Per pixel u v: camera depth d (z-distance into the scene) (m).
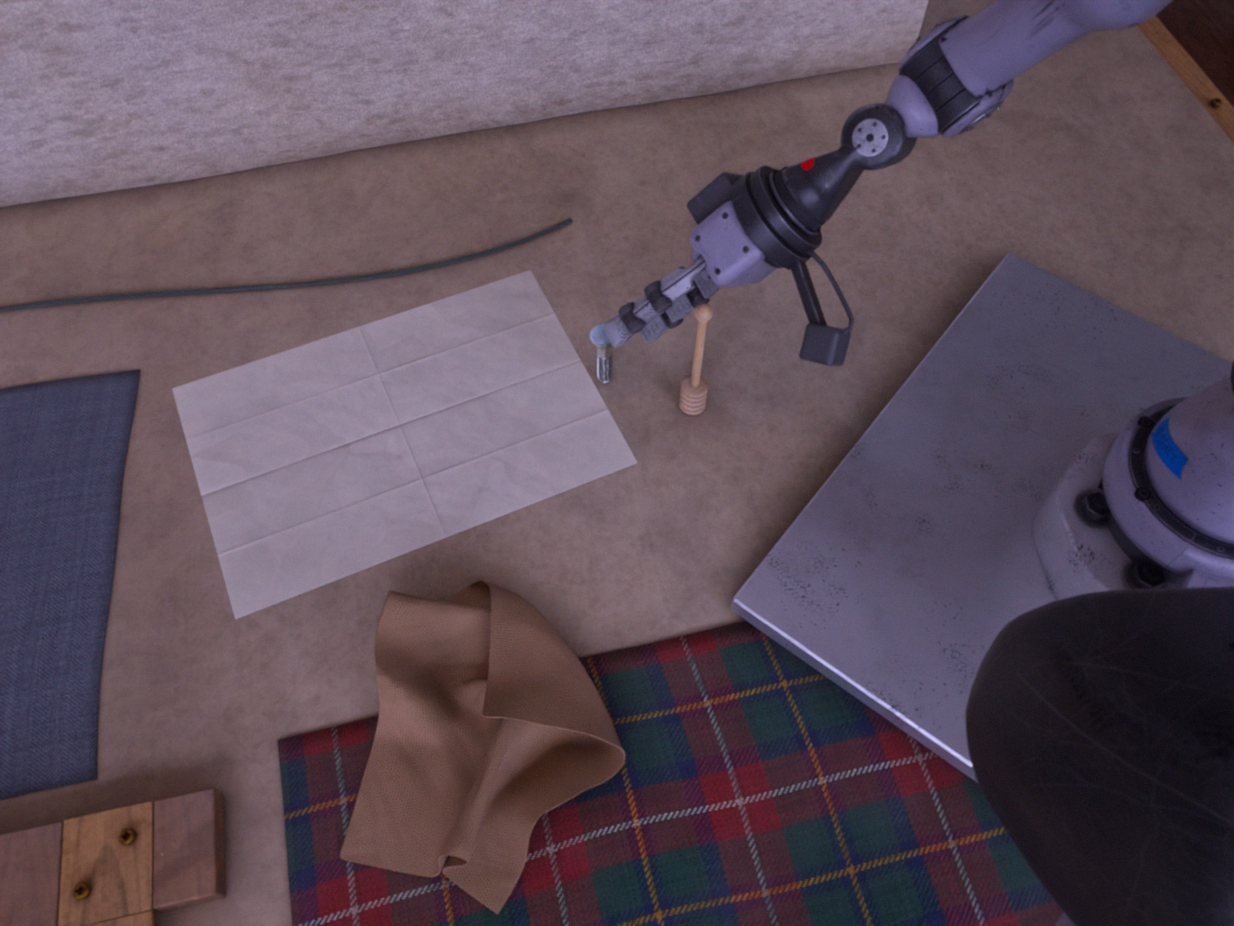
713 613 0.653
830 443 0.724
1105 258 0.824
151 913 0.539
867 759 0.600
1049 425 0.710
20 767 0.595
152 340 0.773
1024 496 0.678
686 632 0.645
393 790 0.587
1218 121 0.926
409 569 0.668
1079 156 0.890
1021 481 0.685
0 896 0.541
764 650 0.637
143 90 0.791
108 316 0.785
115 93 0.786
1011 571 0.648
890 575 0.646
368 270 0.813
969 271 0.816
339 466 0.711
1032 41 0.494
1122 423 0.711
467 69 0.846
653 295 0.659
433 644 0.622
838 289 0.620
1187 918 0.119
